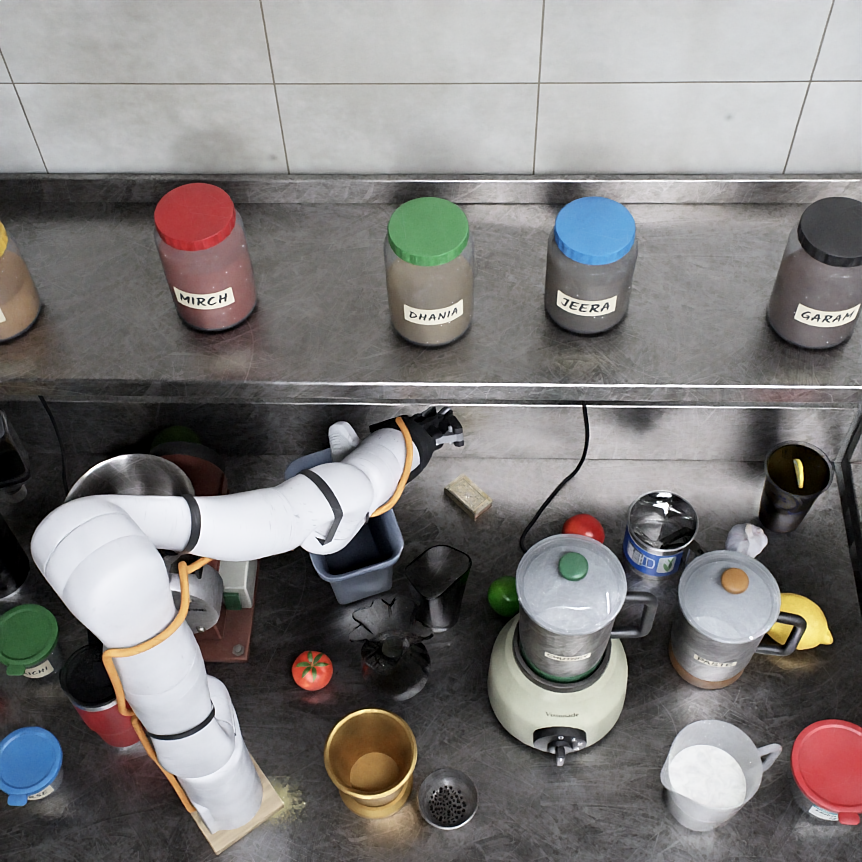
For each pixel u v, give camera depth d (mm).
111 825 1740
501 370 1440
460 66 1422
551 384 1427
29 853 1723
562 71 1423
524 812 1730
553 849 1701
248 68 1435
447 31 1382
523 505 1996
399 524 1984
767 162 1527
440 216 1368
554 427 1966
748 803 1727
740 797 1668
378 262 1535
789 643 1754
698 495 1995
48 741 1744
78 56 1430
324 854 1708
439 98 1461
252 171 1569
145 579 1120
